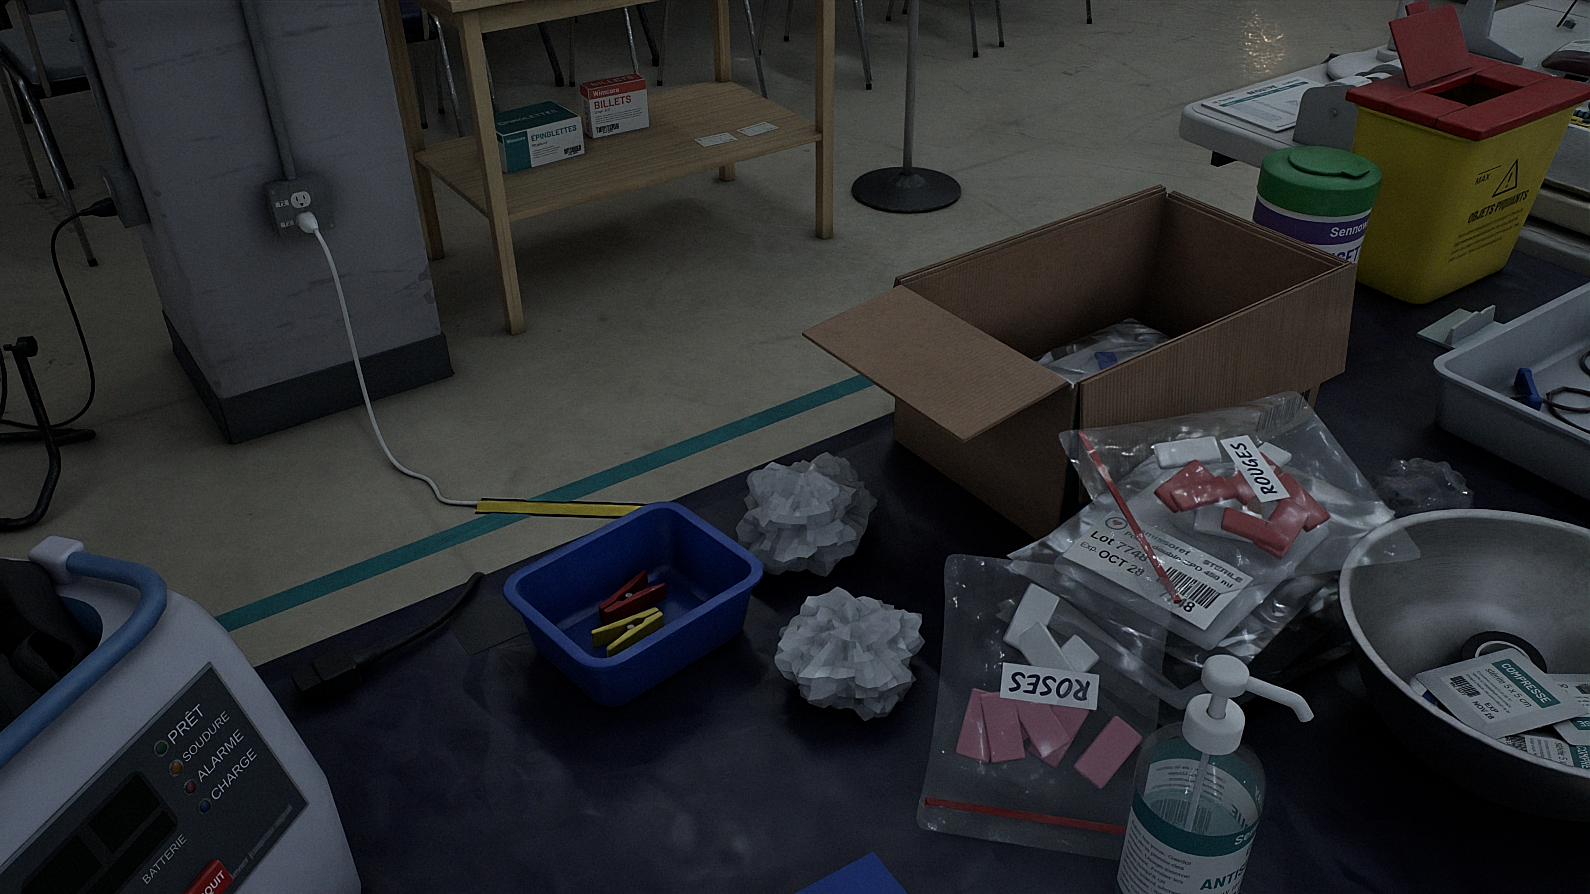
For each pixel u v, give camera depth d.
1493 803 0.838
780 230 3.322
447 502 2.348
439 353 2.690
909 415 1.158
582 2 2.613
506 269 2.784
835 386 2.683
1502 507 1.100
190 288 2.339
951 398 0.961
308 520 2.316
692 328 2.894
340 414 2.607
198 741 0.645
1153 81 4.260
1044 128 3.913
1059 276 1.226
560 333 2.879
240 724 0.668
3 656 0.640
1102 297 1.282
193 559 2.227
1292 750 0.876
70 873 0.580
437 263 3.175
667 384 2.695
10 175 3.649
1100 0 5.058
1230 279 1.235
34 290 3.066
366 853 0.811
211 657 0.660
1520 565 0.934
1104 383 0.972
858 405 2.622
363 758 0.876
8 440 2.518
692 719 0.903
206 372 2.487
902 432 1.177
